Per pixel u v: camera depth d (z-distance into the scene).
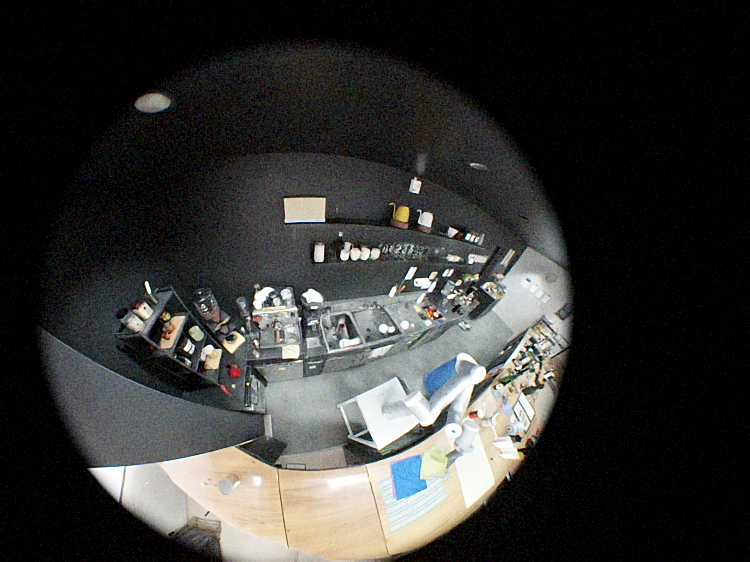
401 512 0.302
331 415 1.528
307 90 0.132
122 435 0.148
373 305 1.586
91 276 0.305
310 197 0.693
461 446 0.355
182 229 0.796
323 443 1.281
